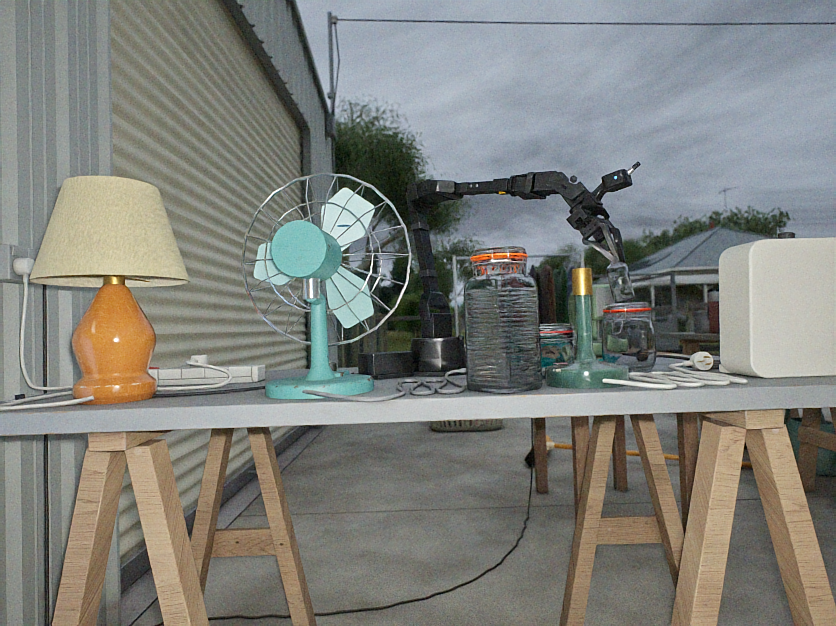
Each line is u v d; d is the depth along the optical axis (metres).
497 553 2.052
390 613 1.648
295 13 4.263
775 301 0.932
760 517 2.321
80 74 1.570
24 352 1.276
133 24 2.069
